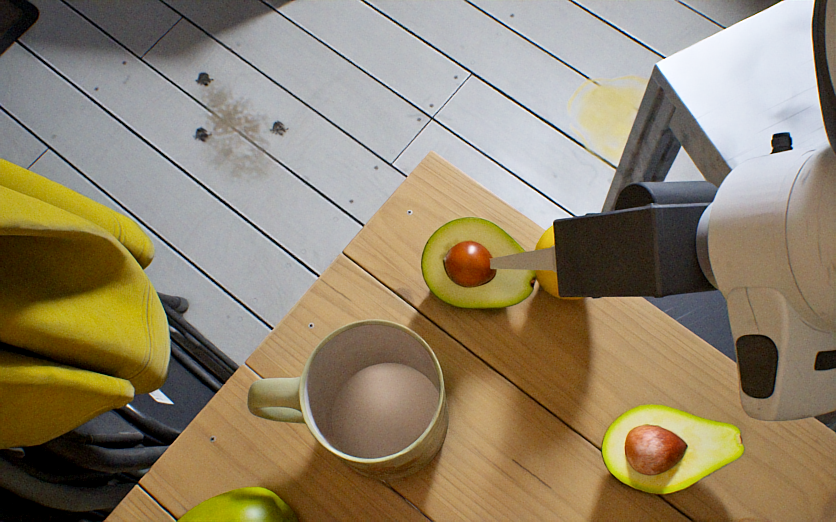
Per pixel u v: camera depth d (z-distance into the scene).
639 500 0.647
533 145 1.726
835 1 0.339
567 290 0.497
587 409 0.672
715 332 1.325
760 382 0.402
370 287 0.715
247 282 1.662
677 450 0.618
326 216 1.699
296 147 1.754
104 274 0.646
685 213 0.439
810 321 0.387
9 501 0.732
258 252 1.682
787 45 0.763
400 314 0.706
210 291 1.660
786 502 0.641
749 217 0.389
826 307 0.370
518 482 0.656
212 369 1.608
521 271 0.671
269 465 0.670
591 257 0.475
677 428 0.631
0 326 0.508
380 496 0.658
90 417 0.636
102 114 1.805
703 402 0.669
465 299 0.677
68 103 1.819
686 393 0.672
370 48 1.823
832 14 0.340
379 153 1.739
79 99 1.820
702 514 0.641
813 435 0.656
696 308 1.339
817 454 0.651
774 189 0.382
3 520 0.712
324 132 1.762
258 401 0.588
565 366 0.684
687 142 0.780
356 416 0.677
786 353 0.389
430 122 1.757
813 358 0.398
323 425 0.629
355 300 0.712
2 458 0.714
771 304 0.386
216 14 1.873
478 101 1.767
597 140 1.722
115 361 0.629
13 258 0.555
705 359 0.680
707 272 0.440
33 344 0.546
